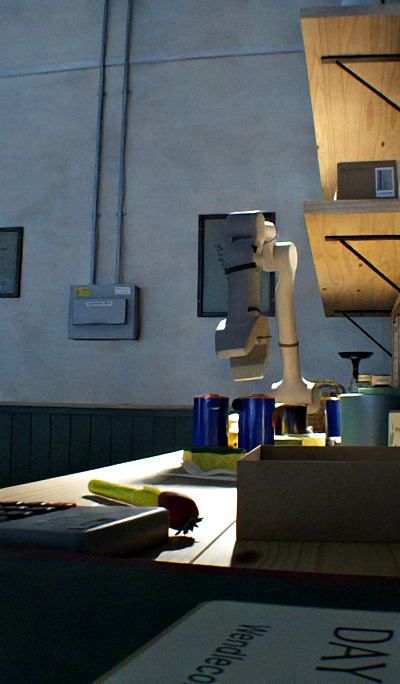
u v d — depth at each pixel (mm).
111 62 3364
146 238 3256
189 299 3188
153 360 3189
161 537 372
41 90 3443
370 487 391
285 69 3221
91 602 175
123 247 3272
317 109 1617
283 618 164
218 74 3278
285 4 3256
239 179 3205
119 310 3121
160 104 3315
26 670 124
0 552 233
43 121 3421
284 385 1781
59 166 3377
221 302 3152
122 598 180
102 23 3422
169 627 156
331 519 392
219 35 3300
